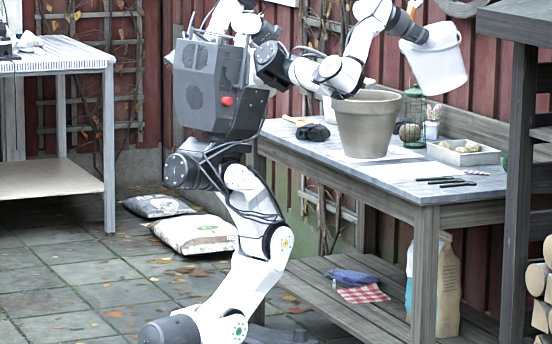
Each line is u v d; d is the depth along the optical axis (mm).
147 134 8289
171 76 8133
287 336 5143
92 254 6878
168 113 8204
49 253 6884
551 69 4240
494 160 4953
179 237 6853
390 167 4877
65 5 7937
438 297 4913
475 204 4580
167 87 8185
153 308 6071
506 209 4314
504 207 4628
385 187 4654
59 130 7891
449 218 4549
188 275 6551
